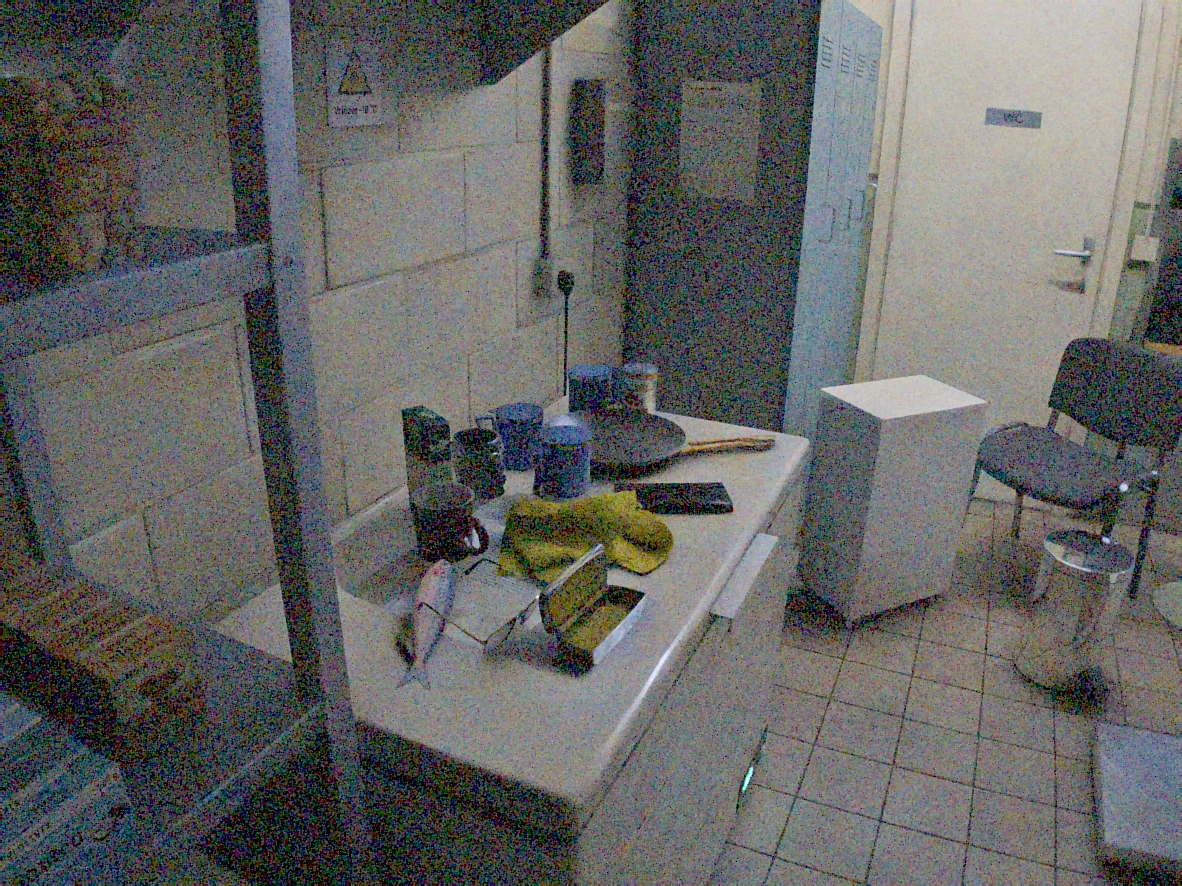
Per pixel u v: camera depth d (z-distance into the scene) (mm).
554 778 849
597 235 2208
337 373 1389
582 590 1094
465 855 915
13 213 452
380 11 1307
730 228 2259
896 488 2447
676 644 1074
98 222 491
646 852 1131
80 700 654
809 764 2046
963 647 2498
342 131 1289
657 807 1137
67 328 459
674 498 1424
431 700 958
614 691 982
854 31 2436
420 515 1214
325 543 704
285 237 602
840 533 2562
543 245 1952
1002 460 2684
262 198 579
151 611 855
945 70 2990
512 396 1948
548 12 1513
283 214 595
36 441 860
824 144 2267
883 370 3463
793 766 2040
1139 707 2205
